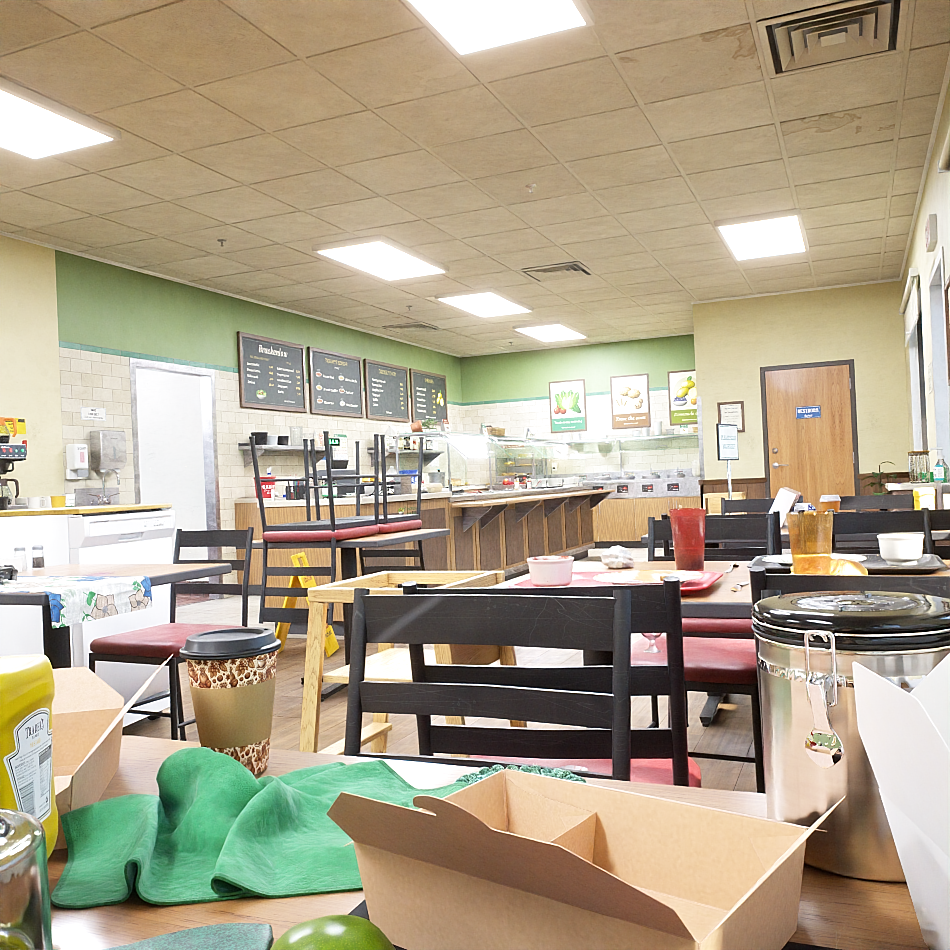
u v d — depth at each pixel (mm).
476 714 1149
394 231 6699
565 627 1116
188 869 573
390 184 5645
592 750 1247
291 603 5361
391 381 11427
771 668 562
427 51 3924
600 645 1095
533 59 4041
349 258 7249
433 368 12648
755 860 485
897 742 396
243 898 534
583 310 10229
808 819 539
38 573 2937
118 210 5946
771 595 1027
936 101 4710
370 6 3535
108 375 7125
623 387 12535
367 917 503
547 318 10647
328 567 3953
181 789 650
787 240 7278
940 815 371
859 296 9350
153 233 6482
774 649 560
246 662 750
